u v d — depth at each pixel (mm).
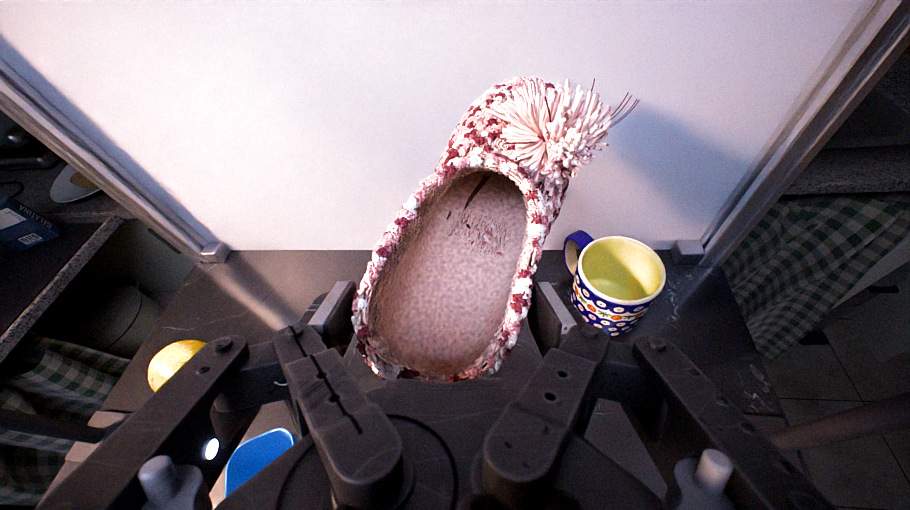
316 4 287
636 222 458
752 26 268
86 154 428
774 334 1032
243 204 510
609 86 317
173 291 1166
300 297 534
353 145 402
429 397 82
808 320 926
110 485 59
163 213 530
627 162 383
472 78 324
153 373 413
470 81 327
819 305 886
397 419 76
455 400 81
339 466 56
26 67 360
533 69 312
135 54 337
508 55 304
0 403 619
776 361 1215
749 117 327
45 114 393
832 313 1119
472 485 62
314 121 380
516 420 66
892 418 212
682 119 336
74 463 426
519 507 56
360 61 322
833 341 1228
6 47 343
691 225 452
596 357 96
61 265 684
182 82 357
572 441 71
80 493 58
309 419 68
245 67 337
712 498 67
